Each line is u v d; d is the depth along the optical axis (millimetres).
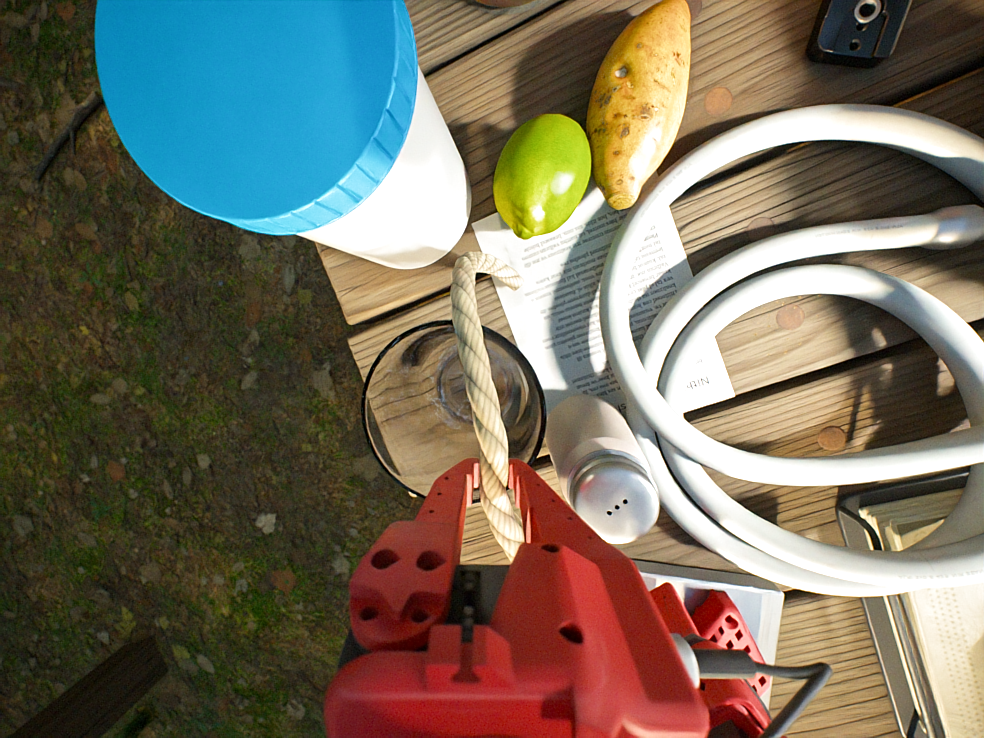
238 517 1205
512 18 249
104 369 1212
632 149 206
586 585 79
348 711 59
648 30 195
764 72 230
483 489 151
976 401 214
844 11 212
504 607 70
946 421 237
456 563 93
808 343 243
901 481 244
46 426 1271
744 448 255
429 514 115
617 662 66
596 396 256
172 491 1227
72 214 1164
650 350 240
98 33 120
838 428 246
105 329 1194
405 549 83
